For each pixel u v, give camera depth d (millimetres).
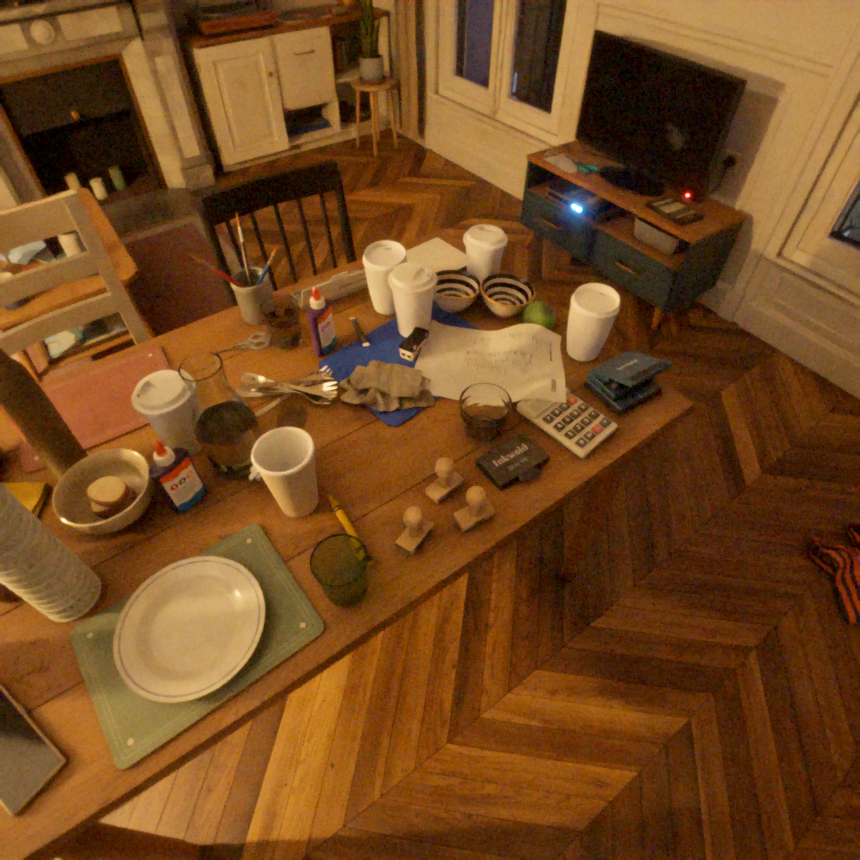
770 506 1739
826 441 1926
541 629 1471
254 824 1167
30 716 638
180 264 2648
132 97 2808
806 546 1641
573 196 2363
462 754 1268
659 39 2082
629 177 2242
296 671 683
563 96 2603
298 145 3533
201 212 1289
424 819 1179
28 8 2160
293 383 1030
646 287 2236
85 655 684
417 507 767
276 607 733
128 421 956
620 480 1172
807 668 1396
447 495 855
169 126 2918
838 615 1492
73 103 2697
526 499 860
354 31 3602
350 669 1397
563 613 1502
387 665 1405
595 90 2203
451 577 783
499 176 3188
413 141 3700
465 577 1572
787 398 2071
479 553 797
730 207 2127
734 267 2278
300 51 3111
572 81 2493
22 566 612
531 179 2521
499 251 1142
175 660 678
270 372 1050
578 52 2394
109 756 612
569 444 917
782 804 1191
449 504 853
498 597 1532
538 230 2603
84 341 2008
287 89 3206
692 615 1497
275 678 677
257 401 998
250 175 3334
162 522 825
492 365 1062
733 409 2028
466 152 3327
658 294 2202
